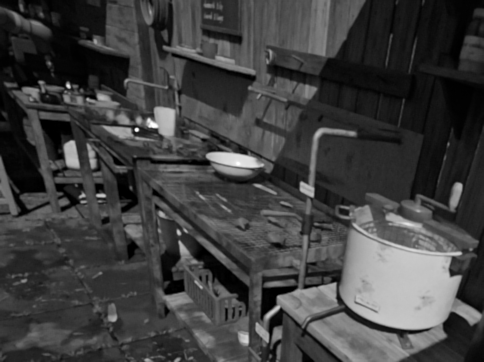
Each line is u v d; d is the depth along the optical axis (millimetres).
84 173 2747
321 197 1887
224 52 2169
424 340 1122
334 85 1639
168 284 2508
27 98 2768
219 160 1933
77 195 3278
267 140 2071
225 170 1801
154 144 2101
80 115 2296
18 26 2722
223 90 2260
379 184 1586
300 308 1128
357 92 1561
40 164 2861
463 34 1198
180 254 2342
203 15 2191
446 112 1304
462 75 1021
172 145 2090
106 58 3315
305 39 1693
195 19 2297
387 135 1359
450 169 1349
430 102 1351
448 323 1241
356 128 1598
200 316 1940
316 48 1659
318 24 1616
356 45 1502
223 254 1470
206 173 1934
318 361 1145
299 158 1916
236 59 2105
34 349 1797
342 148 1685
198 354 2004
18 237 2608
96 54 3478
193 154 2095
